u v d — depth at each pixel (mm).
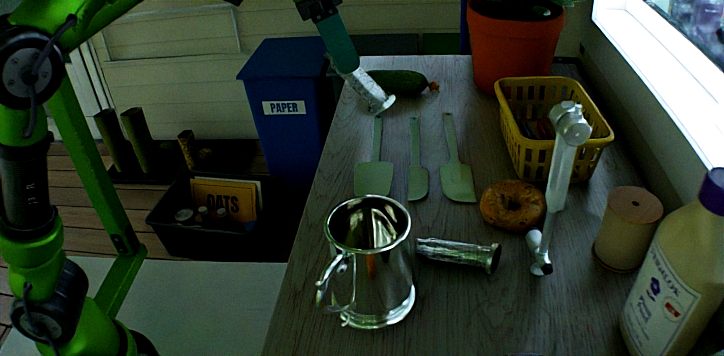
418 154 783
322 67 1805
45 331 498
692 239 364
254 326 751
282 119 1919
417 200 705
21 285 468
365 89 604
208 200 1977
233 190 1939
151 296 812
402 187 732
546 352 483
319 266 614
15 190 420
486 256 566
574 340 490
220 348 719
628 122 784
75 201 2211
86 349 543
